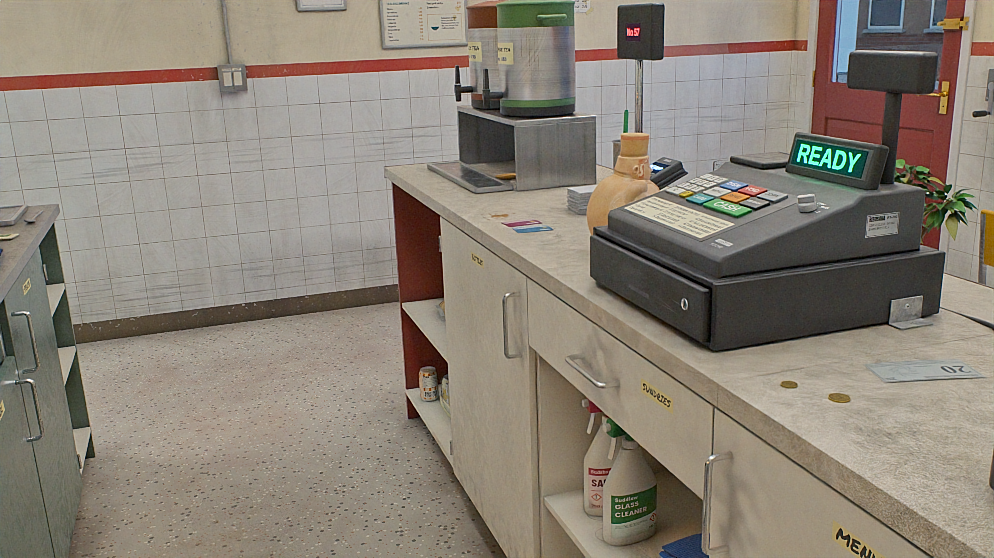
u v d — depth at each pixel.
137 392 3.681
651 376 1.364
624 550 1.774
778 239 1.287
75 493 2.539
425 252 3.194
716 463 1.212
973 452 0.971
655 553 1.760
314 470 2.980
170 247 4.315
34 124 3.988
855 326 1.351
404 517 2.676
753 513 1.140
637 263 1.440
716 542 1.238
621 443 1.867
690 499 1.952
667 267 1.496
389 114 4.498
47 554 2.078
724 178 1.568
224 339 4.279
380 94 4.458
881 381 1.164
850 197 1.331
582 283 1.642
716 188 1.530
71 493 2.478
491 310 2.107
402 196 3.114
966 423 1.039
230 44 4.170
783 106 5.247
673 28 4.889
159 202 4.246
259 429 3.300
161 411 3.488
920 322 1.367
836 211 1.310
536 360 1.907
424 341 3.281
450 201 2.443
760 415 1.093
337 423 3.327
